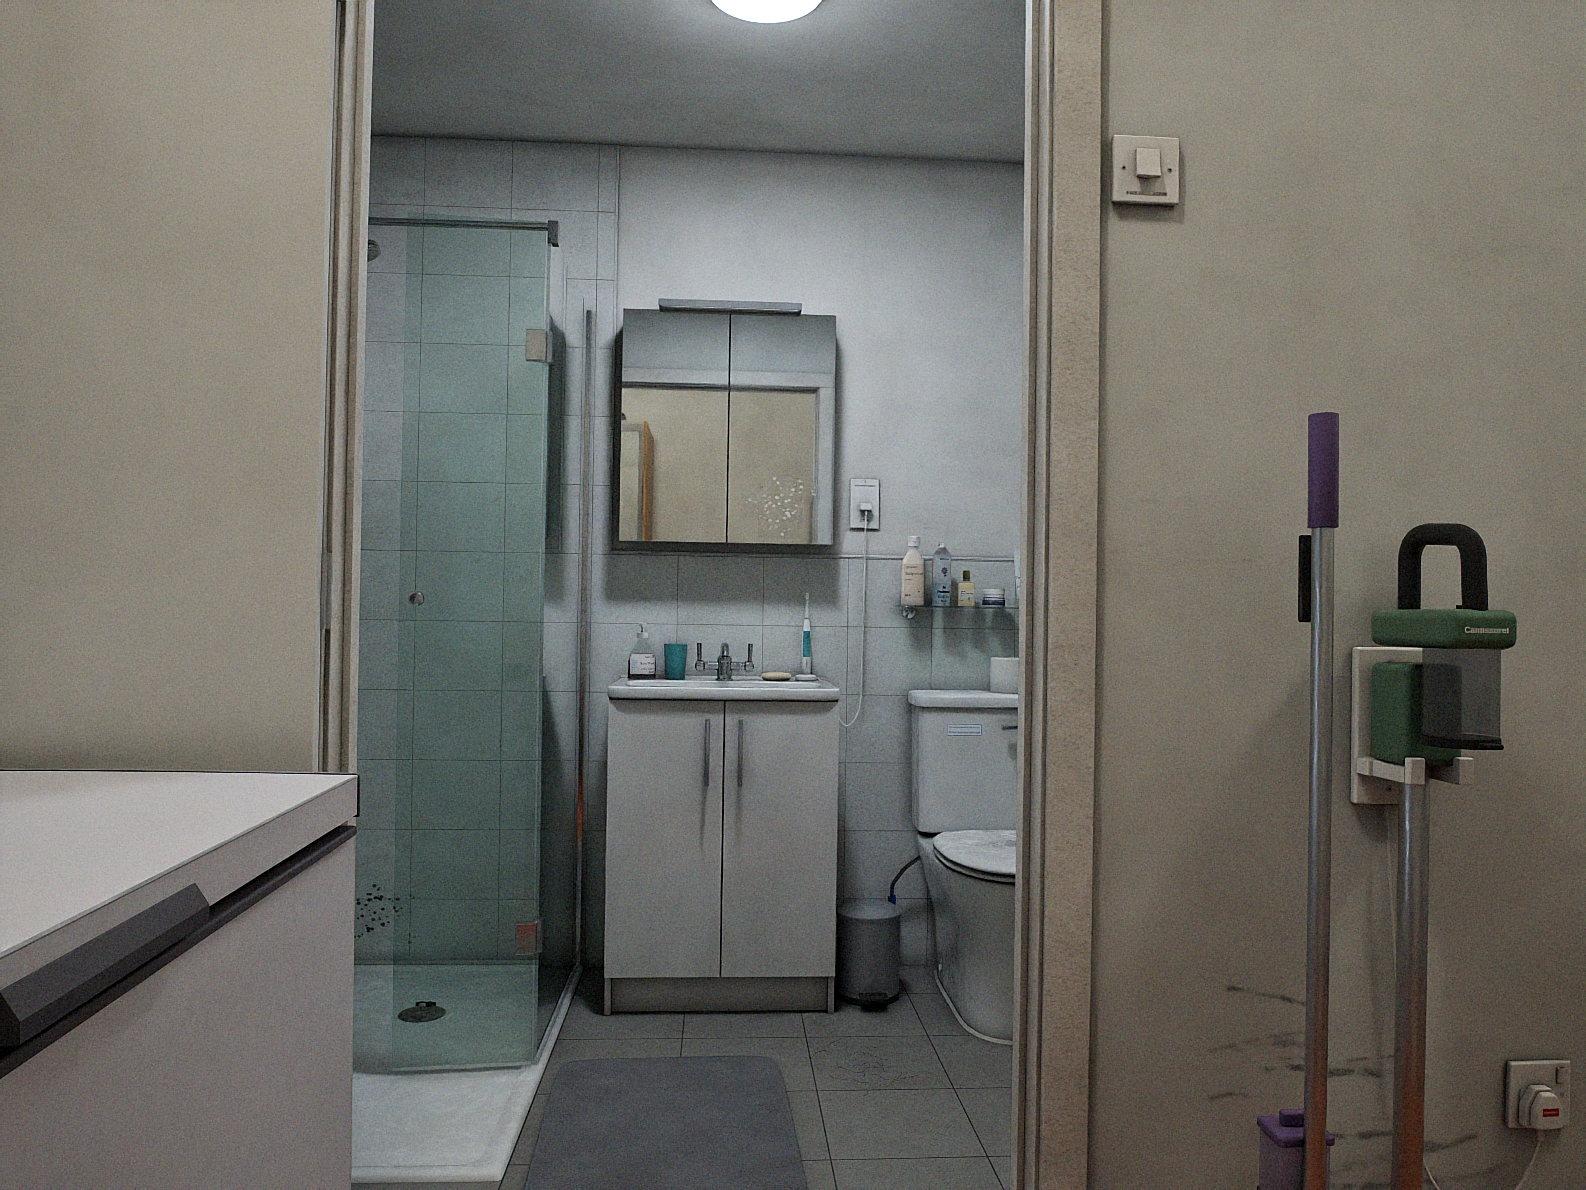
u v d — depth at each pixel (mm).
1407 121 1398
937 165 3233
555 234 2478
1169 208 1375
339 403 1315
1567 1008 1403
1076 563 1350
